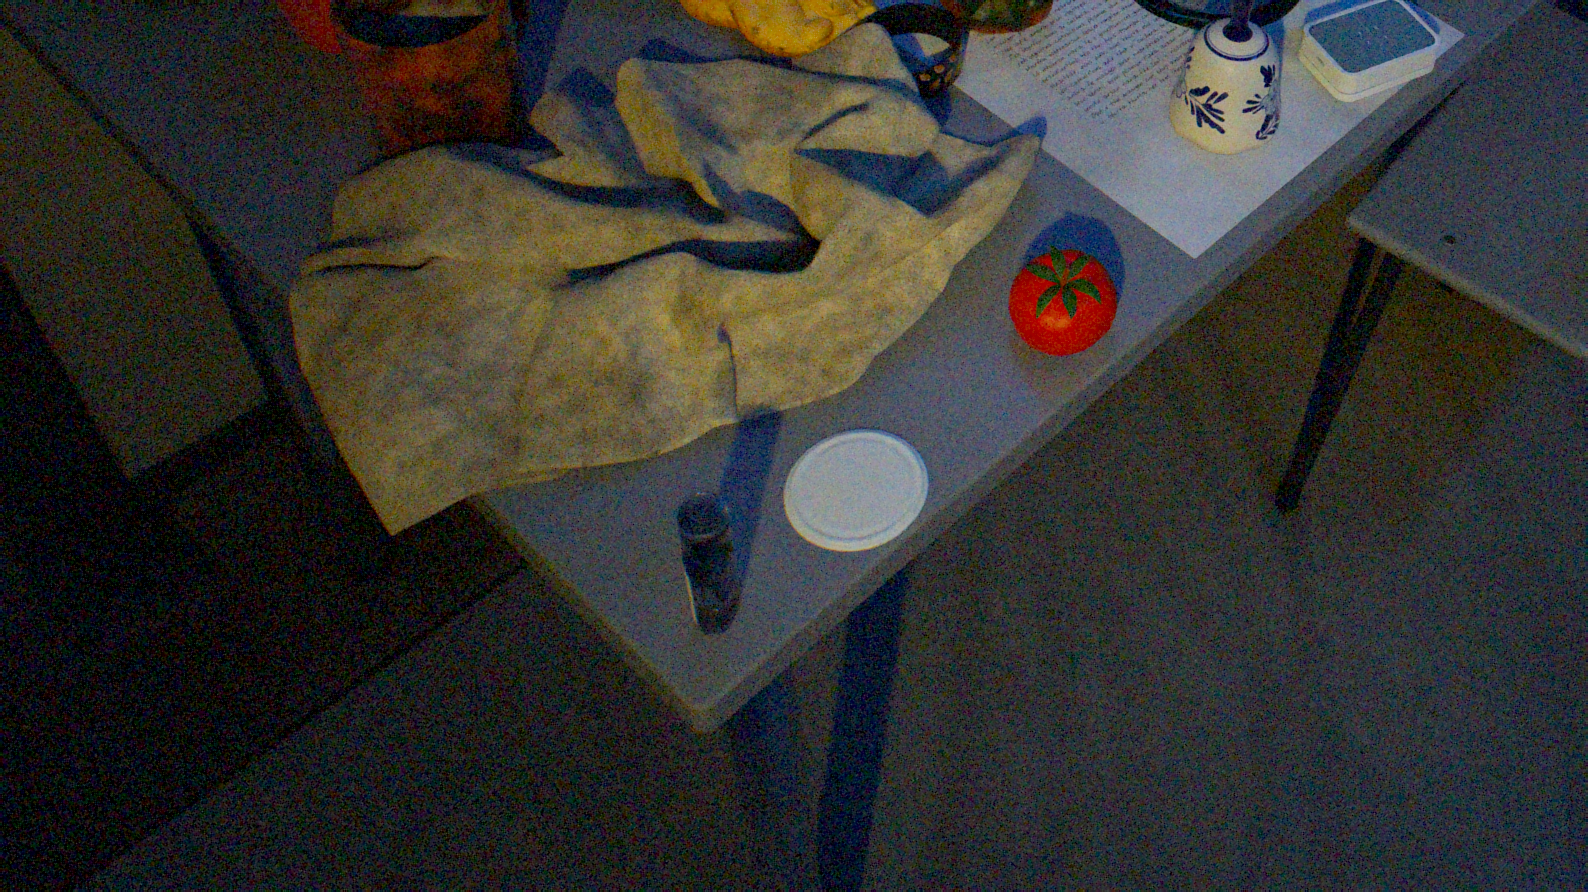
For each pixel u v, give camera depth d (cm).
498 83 84.4
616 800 130.7
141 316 126.4
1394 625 156.1
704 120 90.5
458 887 123.7
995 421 80.6
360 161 85.5
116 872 120.2
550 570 70.9
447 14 87.4
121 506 132.2
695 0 98.2
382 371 75.7
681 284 77.7
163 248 125.1
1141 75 102.3
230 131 85.3
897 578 150.0
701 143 87.4
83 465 127.4
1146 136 98.2
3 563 135.6
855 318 82.8
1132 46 104.3
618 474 74.5
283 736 129.5
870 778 135.8
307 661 134.3
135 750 126.7
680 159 87.6
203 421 136.3
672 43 96.6
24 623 132.3
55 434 124.0
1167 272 90.3
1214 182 96.3
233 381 136.8
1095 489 161.4
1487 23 113.5
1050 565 154.0
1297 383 176.4
